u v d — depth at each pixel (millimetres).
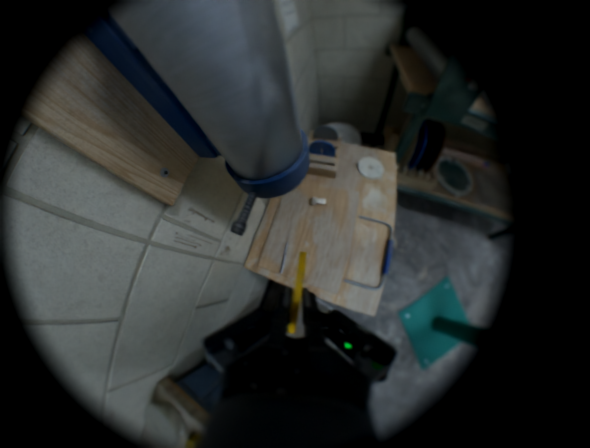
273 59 79
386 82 689
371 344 68
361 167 522
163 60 65
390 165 490
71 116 78
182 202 267
